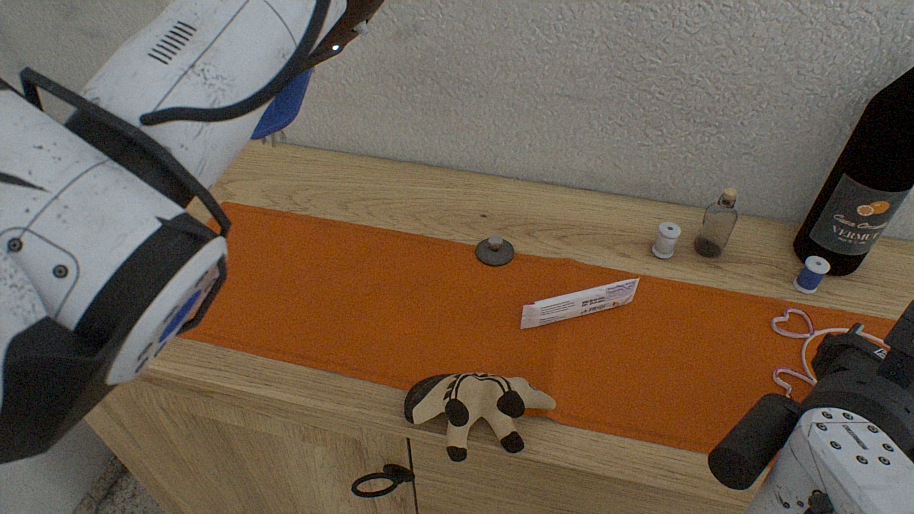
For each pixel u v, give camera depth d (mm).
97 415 880
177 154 273
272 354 702
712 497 584
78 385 219
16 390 205
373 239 836
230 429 792
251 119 301
